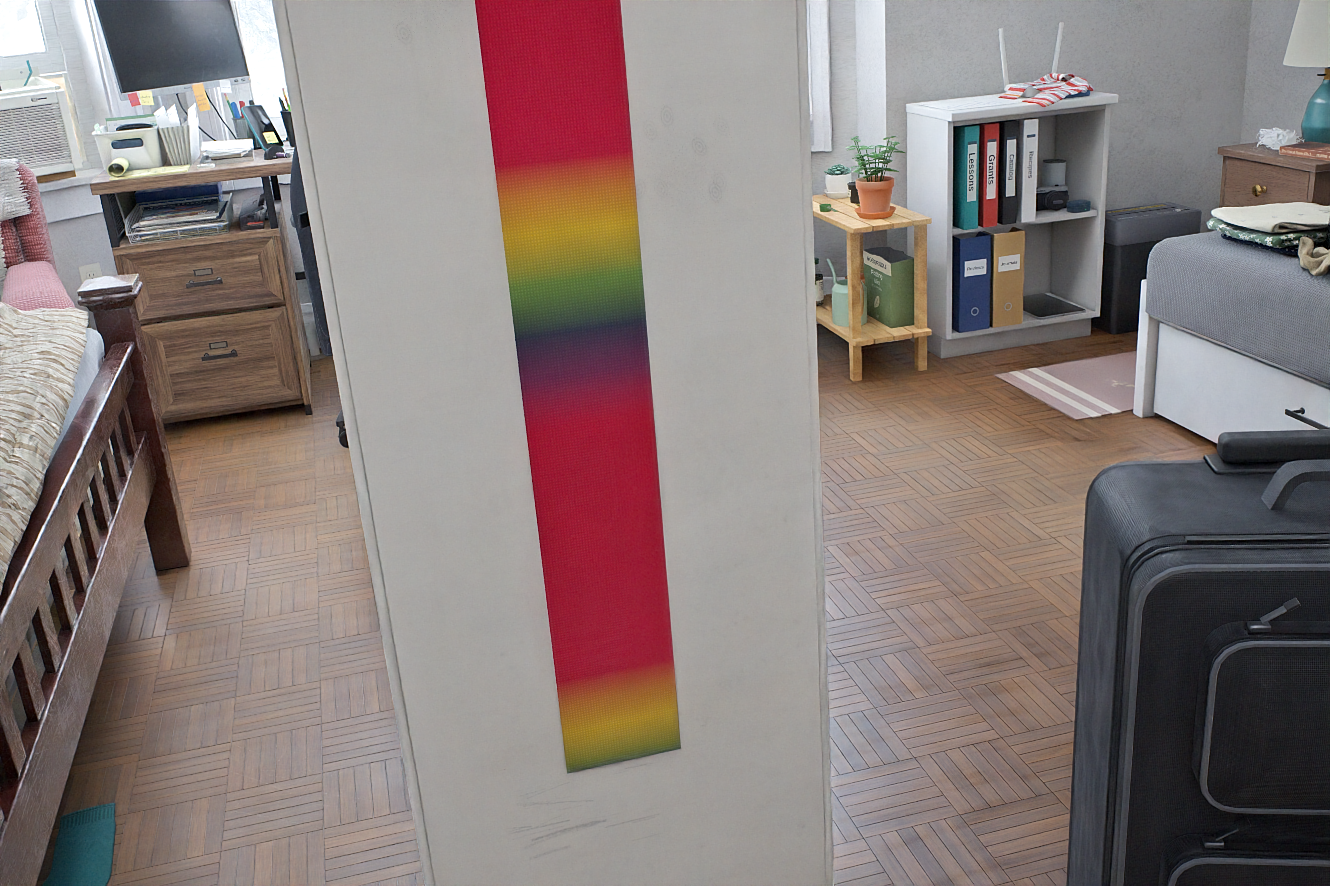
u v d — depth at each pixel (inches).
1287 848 45.88
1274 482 47.47
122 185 135.96
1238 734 43.54
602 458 40.79
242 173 138.67
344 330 37.64
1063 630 91.97
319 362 170.85
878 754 79.64
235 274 142.98
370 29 35.10
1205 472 50.70
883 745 80.49
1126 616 46.06
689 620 43.99
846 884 68.88
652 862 46.99
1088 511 52.86
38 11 153.53
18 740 61.66
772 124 38.95
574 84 36.71
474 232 37.68
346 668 94.41
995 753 78.85
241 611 104.29
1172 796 46.74
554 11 35.91
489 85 36.10
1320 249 108.35
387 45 35.35
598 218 38.18
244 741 86.27
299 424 147.41
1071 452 122.78
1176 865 46.33
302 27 34.64
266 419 150.02
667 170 38.57
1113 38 155.73
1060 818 72.67
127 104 158.64
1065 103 142.94
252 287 143.92
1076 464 119.96
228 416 152.11
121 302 104.00
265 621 102.33
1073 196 154.92
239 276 143.16
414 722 42.53
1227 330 114.38
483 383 39.28
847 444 129.00
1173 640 44.48
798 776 47.43
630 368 40.02
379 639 98.18
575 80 36.68
